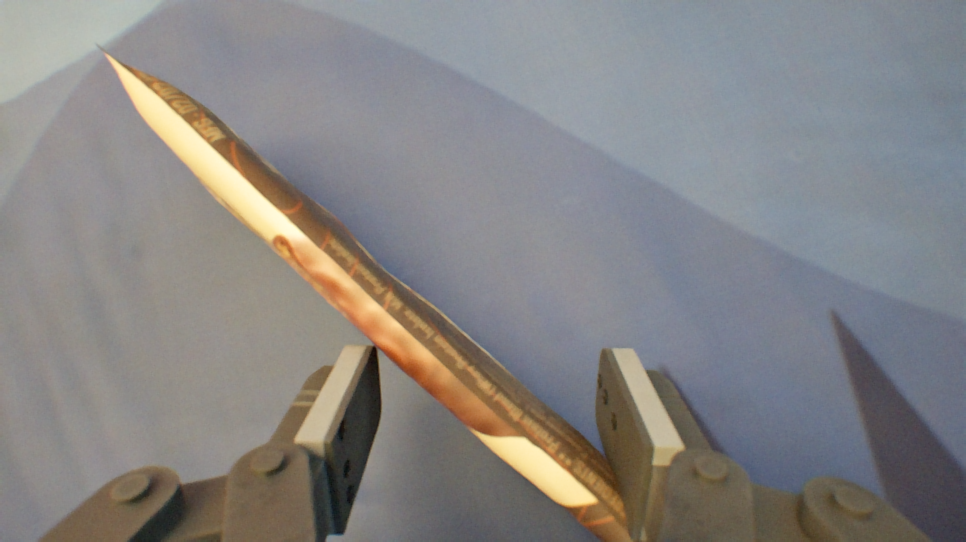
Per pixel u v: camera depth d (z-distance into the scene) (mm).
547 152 180
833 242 167
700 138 178
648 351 163
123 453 166
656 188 175
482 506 156
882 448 153
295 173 184
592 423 159
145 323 176
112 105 195
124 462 166
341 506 94
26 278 182
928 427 153
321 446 89
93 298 179
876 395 156
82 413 170
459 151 182
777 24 185
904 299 162
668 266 169
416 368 109
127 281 179
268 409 167
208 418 167
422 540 155
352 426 102
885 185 170
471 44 191
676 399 106
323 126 188
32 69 201
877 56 180
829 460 153
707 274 167
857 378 157
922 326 160
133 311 177
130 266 180
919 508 149
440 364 108
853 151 173
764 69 182
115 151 191
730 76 182
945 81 177
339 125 187
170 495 75
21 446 169
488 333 168
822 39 183
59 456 168
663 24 188
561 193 176
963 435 152
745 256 168
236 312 174
